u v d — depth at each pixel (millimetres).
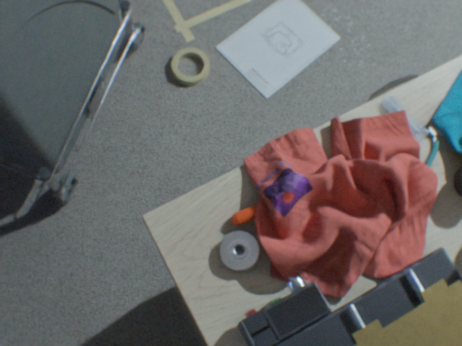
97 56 1392
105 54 1447
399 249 903
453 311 786
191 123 1626
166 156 1595
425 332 776
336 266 881
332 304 879
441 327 779
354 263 867
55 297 1472
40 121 1203
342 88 1674
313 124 1638
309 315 812
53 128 1286
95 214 1541
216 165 1593
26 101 1101
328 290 880
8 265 1491
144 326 1460
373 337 773
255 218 891
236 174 935
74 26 1186
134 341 1448
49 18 1056
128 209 1548
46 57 1110
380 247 885
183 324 1466
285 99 1657
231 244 888
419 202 916
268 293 881
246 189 928
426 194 915
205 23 1722
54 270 1493
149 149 1599
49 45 1102
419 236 911
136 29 1580
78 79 1321
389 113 967
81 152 1590
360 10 1757
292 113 1645
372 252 873
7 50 950
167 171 1583
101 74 1468
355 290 887
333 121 948
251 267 892
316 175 879
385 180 902
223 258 881
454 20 1763
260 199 909
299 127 1634
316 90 1669
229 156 1601
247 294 880
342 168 888
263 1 1752
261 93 1660
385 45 1723
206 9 1736
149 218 909
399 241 908
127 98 1642
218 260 893
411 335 775
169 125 1622
